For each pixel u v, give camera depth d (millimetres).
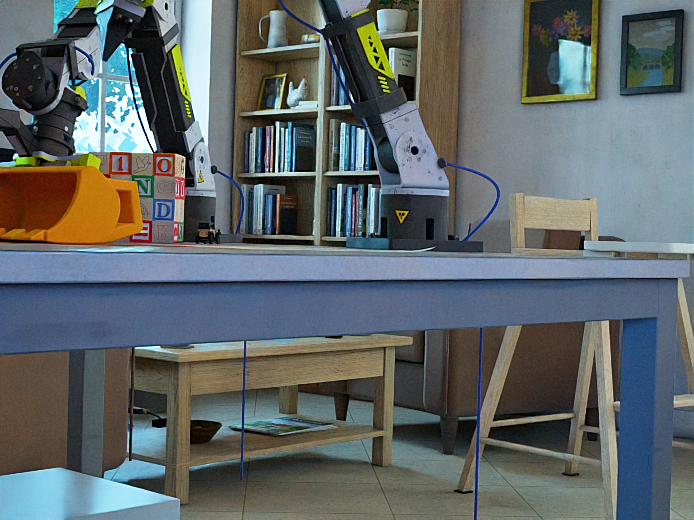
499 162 5292
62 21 1671
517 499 3479
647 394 1470
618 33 4911
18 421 2700
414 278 1106
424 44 5229
